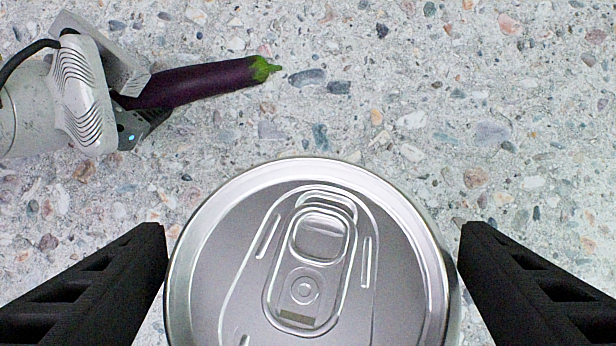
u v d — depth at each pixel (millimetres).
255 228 88
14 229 493
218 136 499
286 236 86
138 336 473
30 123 313
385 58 504
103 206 493
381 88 500
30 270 486
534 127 489
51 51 519
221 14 518
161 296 478
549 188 479
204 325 83
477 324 464
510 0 509
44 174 500
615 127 486
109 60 359
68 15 365
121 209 492
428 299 83
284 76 505
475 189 482
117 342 73
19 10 527
